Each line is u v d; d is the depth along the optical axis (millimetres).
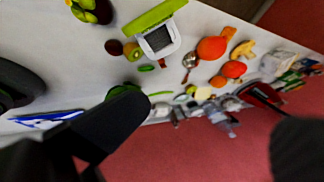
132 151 413
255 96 507
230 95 681
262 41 334
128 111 69
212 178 398
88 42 199
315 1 725
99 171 57
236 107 633
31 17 152
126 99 67
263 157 526
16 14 145
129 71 284
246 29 277
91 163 55
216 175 410
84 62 229
